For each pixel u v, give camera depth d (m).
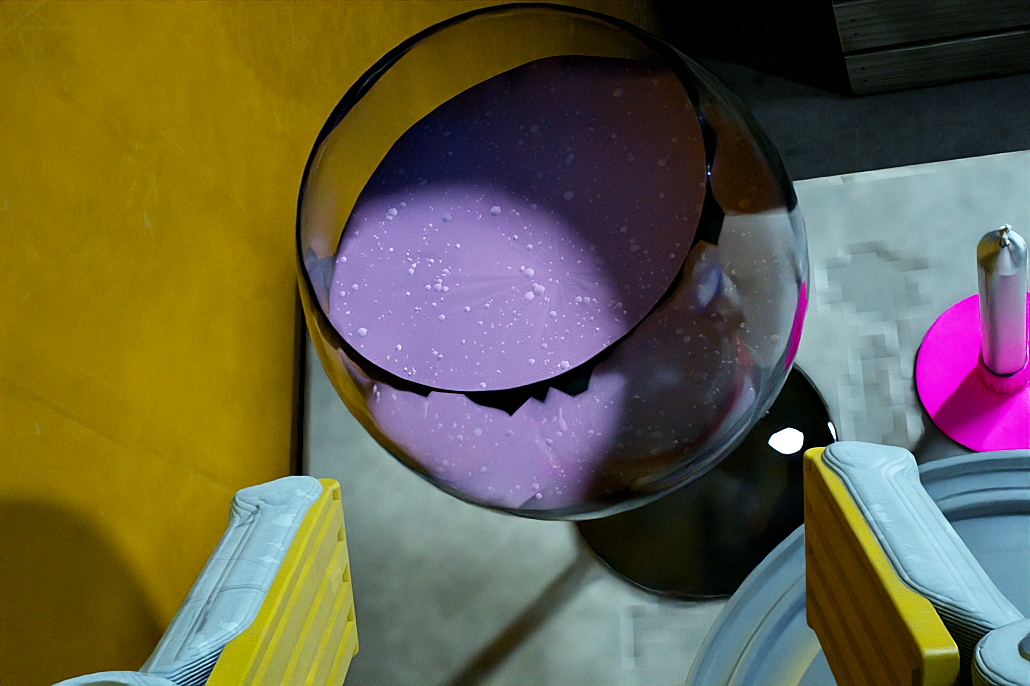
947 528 0.166
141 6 0.492
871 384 0.503
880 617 0.151
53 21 0.440
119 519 0.444
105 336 0.449
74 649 0.414
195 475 0.492
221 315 0.523
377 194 0.374
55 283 0.426
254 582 0.163
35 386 0.411
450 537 0.529
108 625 0.432
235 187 0.545
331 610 0.187
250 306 0.546
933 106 1.452
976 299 0.499
